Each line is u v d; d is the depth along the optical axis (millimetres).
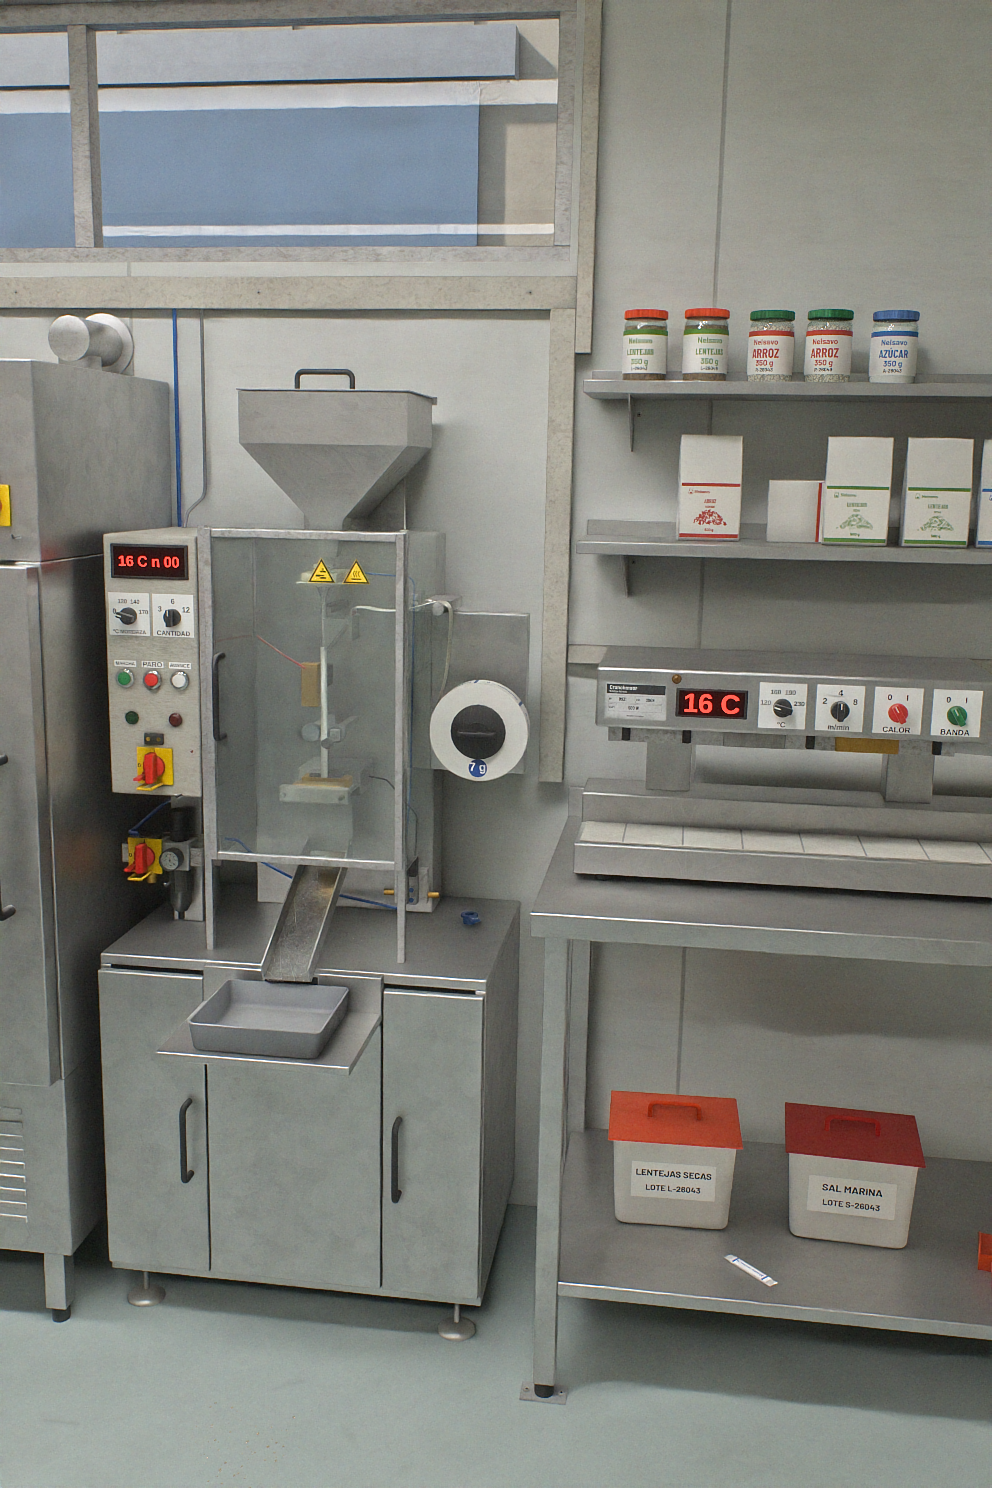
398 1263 2470
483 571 2736
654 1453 2235
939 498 2414
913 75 2456
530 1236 2861
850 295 2540
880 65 2461
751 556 2401
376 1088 2412
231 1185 2490
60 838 2353
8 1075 2375
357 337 2686
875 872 2257
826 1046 2817
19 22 2741
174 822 2553
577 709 2761
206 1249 2522
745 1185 2648
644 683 2239
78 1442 2235
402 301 2633
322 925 2423
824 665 2307
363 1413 2316
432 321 2659
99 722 2487
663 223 2564
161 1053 2208
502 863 2845
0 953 2333
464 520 2723
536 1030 2903
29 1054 2361
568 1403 2351
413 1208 2445
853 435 2586
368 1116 2424
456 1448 2238
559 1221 2293
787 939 2110
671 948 2826
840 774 2708
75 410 2334
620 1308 2620
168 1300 2619
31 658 2228
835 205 2515
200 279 2682
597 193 2571
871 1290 2314
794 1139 2468
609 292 2601
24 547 2234
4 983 2342
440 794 2743
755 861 2282
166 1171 2504
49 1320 2551
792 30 2471
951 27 2433
